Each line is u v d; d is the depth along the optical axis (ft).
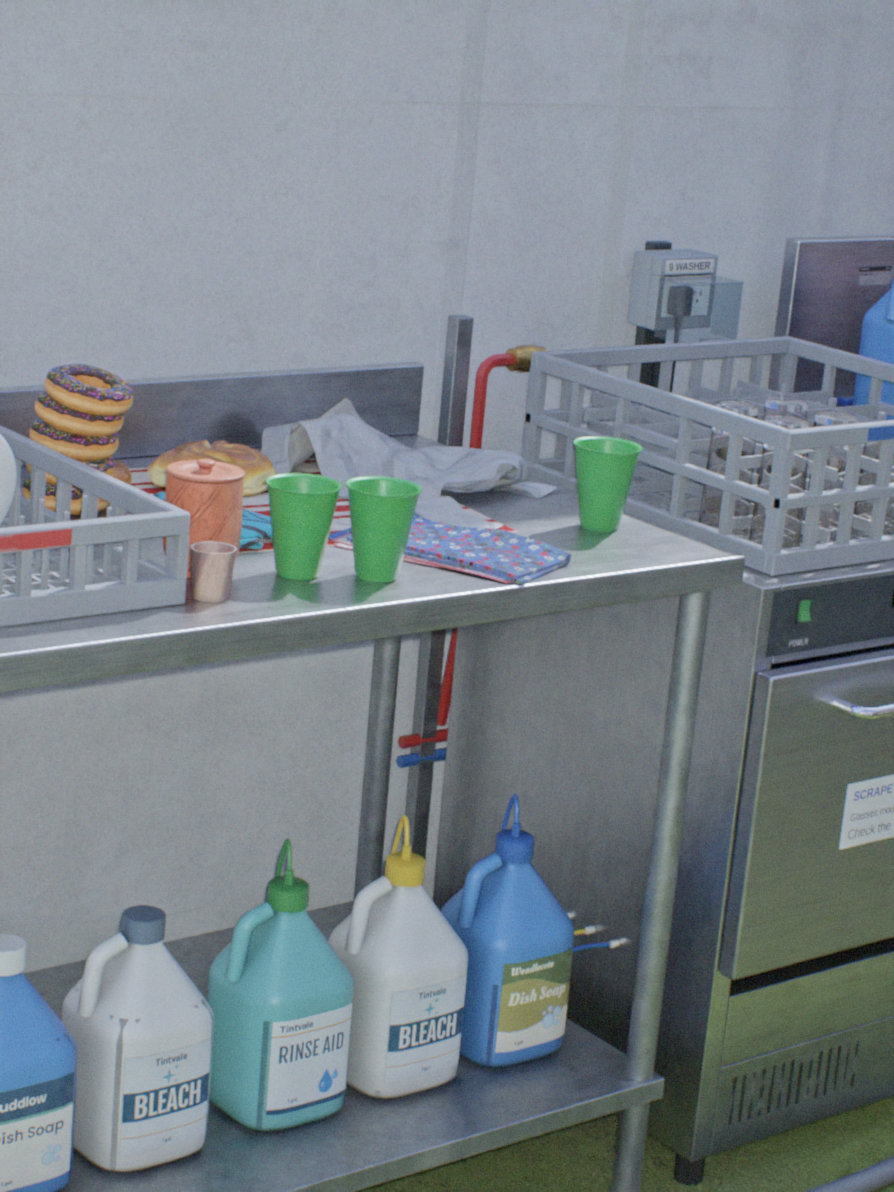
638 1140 10.737
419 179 11.697
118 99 10.622
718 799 10.580
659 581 9.798
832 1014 11.281
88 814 11.539
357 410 11.415
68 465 9.220
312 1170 9.696
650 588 9.778
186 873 11.969
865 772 10.805
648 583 9.764
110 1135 9.474
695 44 12.511
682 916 10.834
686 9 12.410
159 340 11.076
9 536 8.258
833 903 10.914
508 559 9.543
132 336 10.987
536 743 11.496
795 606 10.392
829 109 13.221
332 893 12.559
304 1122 9.996
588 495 10.179
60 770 11.369
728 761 10.508
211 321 11.223
